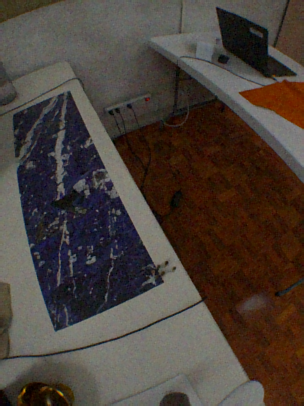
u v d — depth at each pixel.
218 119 1.720
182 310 0.373
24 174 0.543
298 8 1.081
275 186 1.389
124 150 1.541
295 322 0.951
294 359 0.847
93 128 0.625
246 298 1.040
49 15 0.707
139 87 1.350
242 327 0.965
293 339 0.905
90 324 0.368
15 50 0.755
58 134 0.616
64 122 0.644
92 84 1.158
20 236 0.454
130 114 1.511
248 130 1.663
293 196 1.349
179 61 0.882
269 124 0.642
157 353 0.343
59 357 0.331
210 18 1.096
